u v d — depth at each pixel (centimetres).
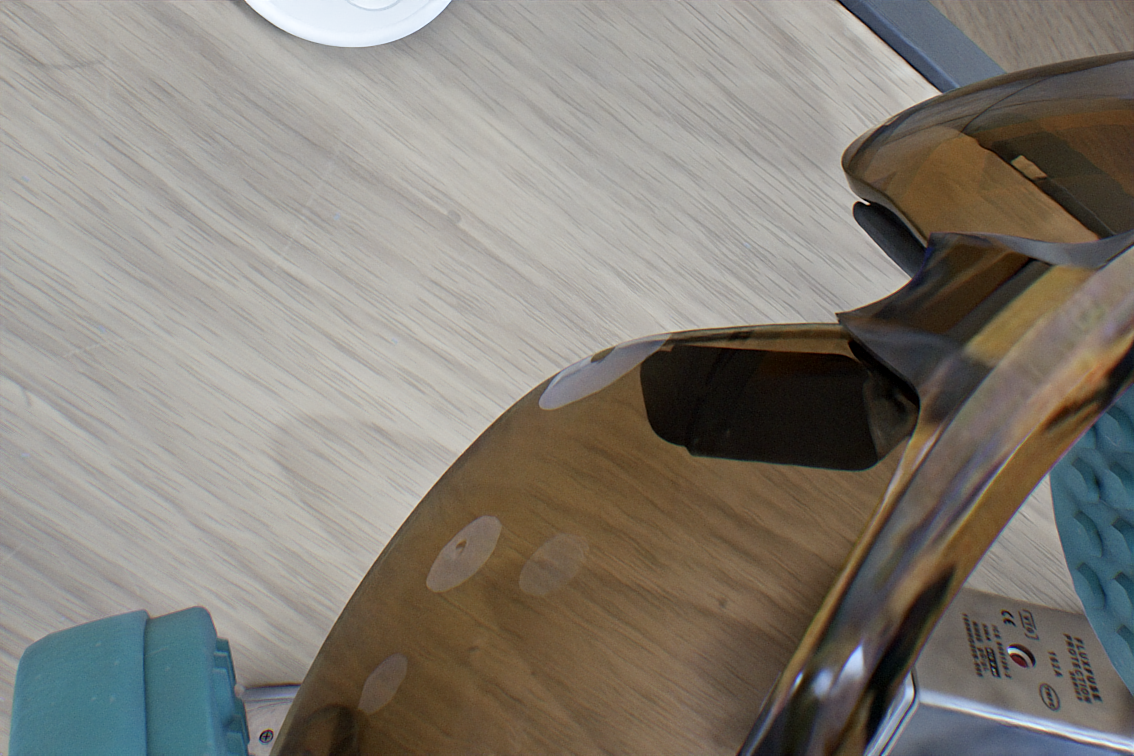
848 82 24.1
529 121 24.9
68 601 31.5
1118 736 27.1
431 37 24.3
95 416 28.9
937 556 8.2
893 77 24.0
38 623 31.9
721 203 25.5
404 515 29.6
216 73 25.0
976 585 29.3
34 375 28.5
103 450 29.3
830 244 25.7
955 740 27.1
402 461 28.9
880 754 27.6
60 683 7.7
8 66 25.2
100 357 28.2
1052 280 9.4
